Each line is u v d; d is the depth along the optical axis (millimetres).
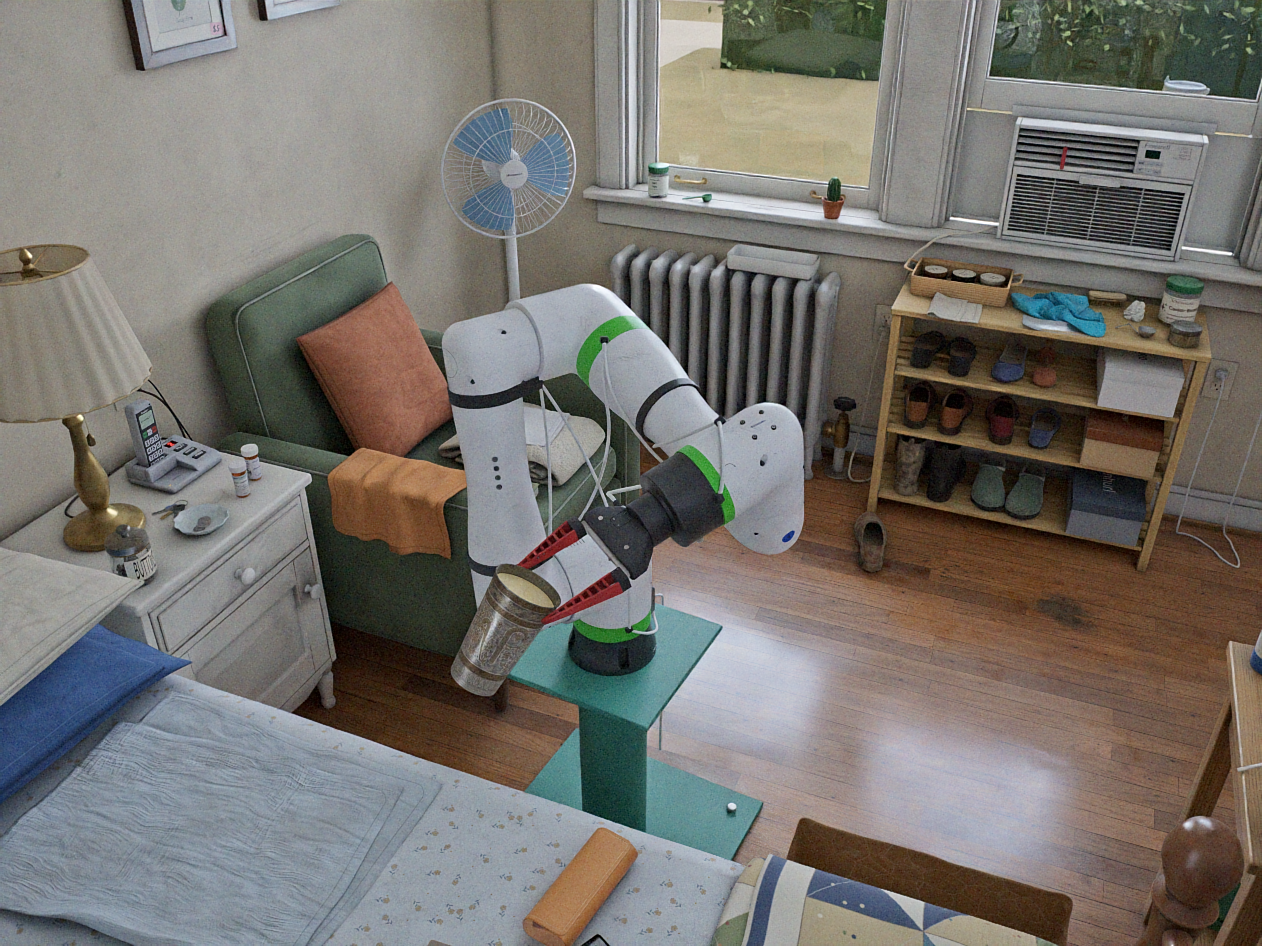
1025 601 2818
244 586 2066
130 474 2128
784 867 1360
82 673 1534
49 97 1907
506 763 2328
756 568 2946
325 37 2569
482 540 1601
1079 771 2304
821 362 3148
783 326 3199
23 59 1843
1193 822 1141
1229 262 2792
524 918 1313
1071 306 2779
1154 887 1193
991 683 2546
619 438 2739
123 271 2145
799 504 1330
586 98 3251
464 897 1338
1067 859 2104
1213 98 2693
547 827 1433
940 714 2457
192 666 1978
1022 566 2952
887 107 3008
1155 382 2671
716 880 1362
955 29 2745
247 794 1475
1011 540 3061
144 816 1440
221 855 1385
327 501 2282
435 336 2858
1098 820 2187
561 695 1782
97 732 1582
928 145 2910
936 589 2863
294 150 2549
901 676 2568
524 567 1239
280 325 2399
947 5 2726
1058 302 2828
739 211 3158
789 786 2272
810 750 2361
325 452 2328
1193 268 2754
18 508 2020
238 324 2308
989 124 2939
